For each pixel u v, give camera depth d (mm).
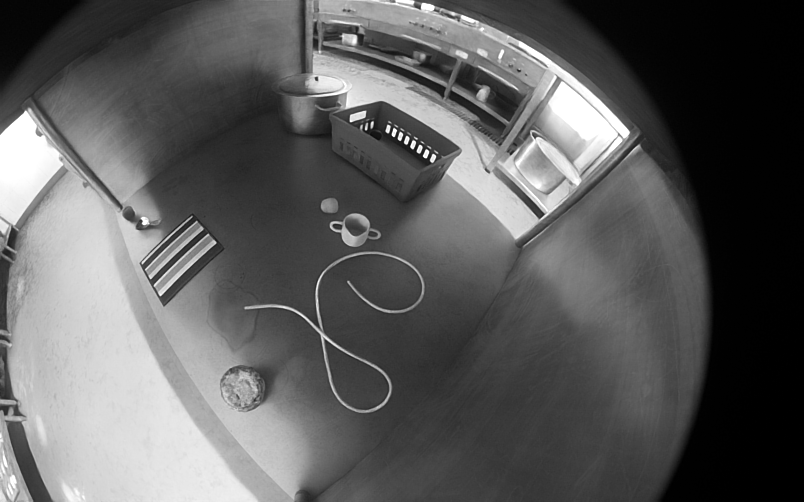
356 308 580
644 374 64
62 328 739
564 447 113
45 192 1102
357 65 1660
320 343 552
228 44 461
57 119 240
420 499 224
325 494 424
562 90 765
